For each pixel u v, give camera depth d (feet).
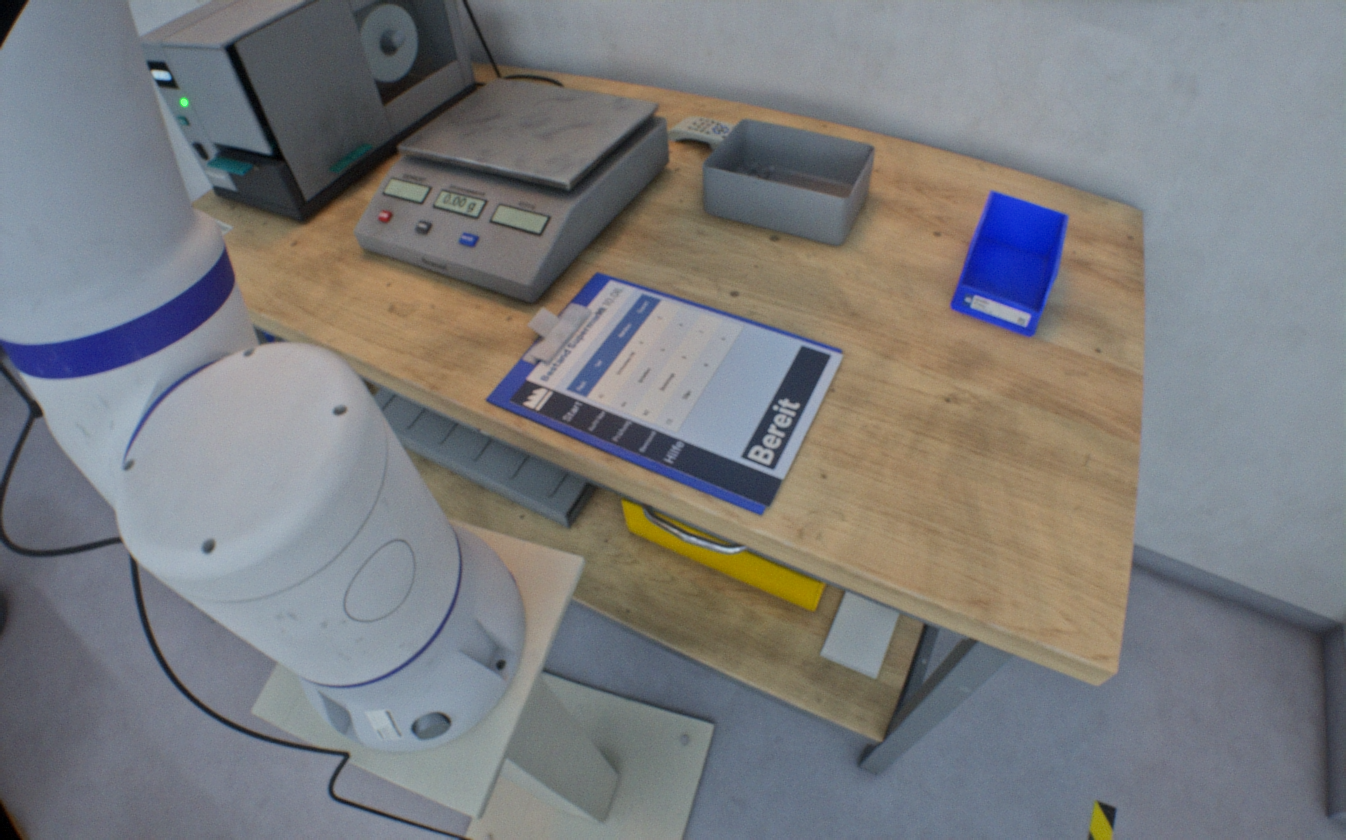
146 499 0.981
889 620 3.921
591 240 2.785
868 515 1.984
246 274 2.891
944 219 2.900
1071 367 2.324
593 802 3.572
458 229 2.661
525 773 2.414
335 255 2.925
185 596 0.995
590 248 2.836
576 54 3.995
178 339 1.181
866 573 1.868
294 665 1.237
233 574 0.936
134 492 0.990
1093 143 2.950
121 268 1.061
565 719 2.770
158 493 0.988
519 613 1.756
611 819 3.953
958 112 3.194
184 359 1.208
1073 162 3.072
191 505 0.971
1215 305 3.176
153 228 1.097
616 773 4.042
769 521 1.986
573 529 4.429
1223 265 3.005
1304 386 3.183
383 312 2.647
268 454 1.032
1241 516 4.040
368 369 2.507
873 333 2.457
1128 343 2.394
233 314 1.336
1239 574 4.409
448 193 2.726
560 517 4.343
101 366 1.084
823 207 2.659
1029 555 1.870
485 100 3.057
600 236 2.887
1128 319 2.477
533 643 1.770
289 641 1.129
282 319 2.663
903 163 3.205
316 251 2.958
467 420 2.384
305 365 1.158
